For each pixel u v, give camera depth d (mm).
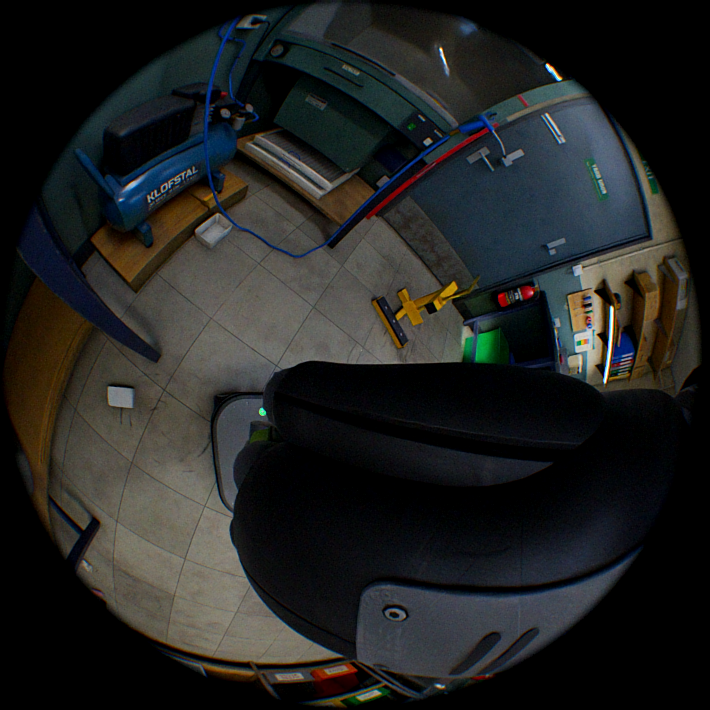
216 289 753
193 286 697
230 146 489
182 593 310
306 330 963
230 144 481
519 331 1668
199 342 691
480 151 731
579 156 320
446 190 1069
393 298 1343
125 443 442
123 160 155
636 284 483
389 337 1257
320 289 1042
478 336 1731
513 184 793
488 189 918
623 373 884
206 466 618
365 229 1326
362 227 1313
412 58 309
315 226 1091
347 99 462
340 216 994
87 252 345
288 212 1003
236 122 370
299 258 1001
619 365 885
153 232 517
